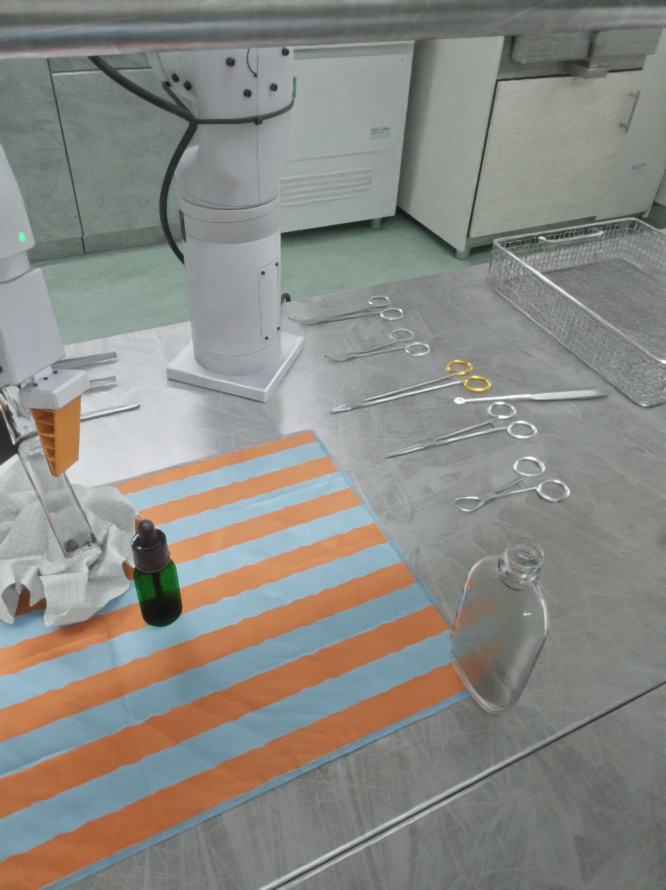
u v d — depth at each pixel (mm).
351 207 2913
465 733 433
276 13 98
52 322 396
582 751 428
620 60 2579
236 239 595
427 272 2787
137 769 405
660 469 635
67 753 410
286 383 709
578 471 627
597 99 2618
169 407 669
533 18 117
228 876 366
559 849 384
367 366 740
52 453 414
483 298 870
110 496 539
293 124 2576
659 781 416
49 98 2317
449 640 483
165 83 542
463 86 2530
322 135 2654
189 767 408
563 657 478
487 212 2718
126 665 456
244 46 102
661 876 377
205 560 527
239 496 581
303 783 405
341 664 464
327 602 502
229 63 496
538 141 2616
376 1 103
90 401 670
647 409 705
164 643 470
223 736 423
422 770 414
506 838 387
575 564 543
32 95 2291
